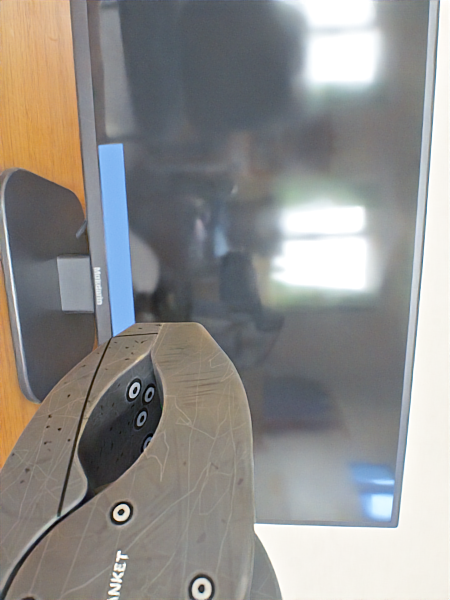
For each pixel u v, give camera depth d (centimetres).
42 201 39.7
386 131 36.2
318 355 41.4
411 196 37.3
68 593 6.8
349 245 38.7
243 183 38.3
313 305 40.3
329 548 71.7
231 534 7.5
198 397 10.7
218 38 35.8
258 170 38.0
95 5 36.0
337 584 73.3
